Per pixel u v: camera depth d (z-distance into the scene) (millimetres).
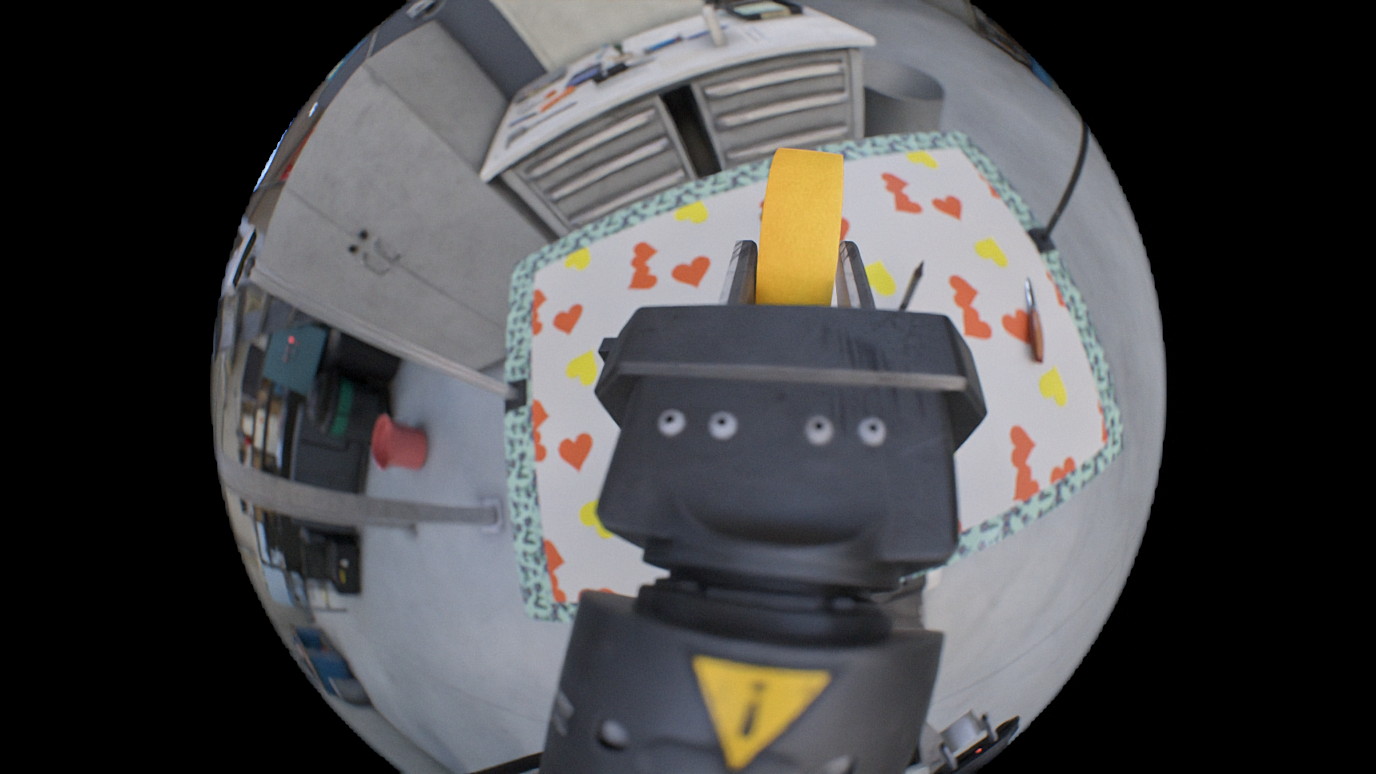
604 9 667
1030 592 700
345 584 1698
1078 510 692
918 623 742
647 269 662
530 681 1206
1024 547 777
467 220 873
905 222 522
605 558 530
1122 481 565
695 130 1288
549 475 605
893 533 56
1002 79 1230
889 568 55
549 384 661
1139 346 588
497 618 1353
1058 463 330
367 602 1780
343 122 343
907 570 66
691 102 934
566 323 690
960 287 462
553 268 755
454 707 1268
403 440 1643
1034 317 383
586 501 568
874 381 75
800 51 559
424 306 1153
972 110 1276
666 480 74
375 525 1421
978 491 380
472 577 1461
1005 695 538
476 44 626
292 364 1392
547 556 563
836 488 65
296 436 1501
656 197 719
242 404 2590
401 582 1652
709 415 81
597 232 744
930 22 1725
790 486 67
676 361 89
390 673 1520
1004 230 448
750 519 63
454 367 523
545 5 578
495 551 1454
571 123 662
